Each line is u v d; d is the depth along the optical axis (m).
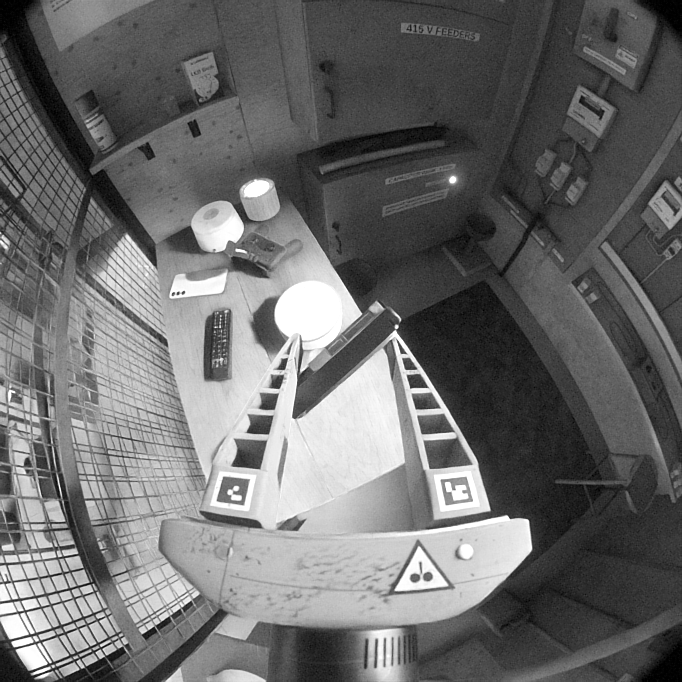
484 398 1.296
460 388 1.323
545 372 1.327
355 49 0.400
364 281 1.434
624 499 0.961
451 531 0.080
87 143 0.417
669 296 0.587
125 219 0.668
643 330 0.776
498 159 1.171
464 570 0.067
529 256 1.317
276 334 0.617
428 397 0.148
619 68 0.290
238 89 0.527
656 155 0.416
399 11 0.325
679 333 0.573
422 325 1.466
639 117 0.382
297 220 0.756
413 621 0.056
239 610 0.058
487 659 0.578
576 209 0.883
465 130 0.942
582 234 0.913
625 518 0.821
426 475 0.104
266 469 0.107
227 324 0.608
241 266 0.698
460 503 0.092
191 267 0.709
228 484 0.100
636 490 0.614
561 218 0.984
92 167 0.405
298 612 0.059
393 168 0.766
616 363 0.975
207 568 0.068
